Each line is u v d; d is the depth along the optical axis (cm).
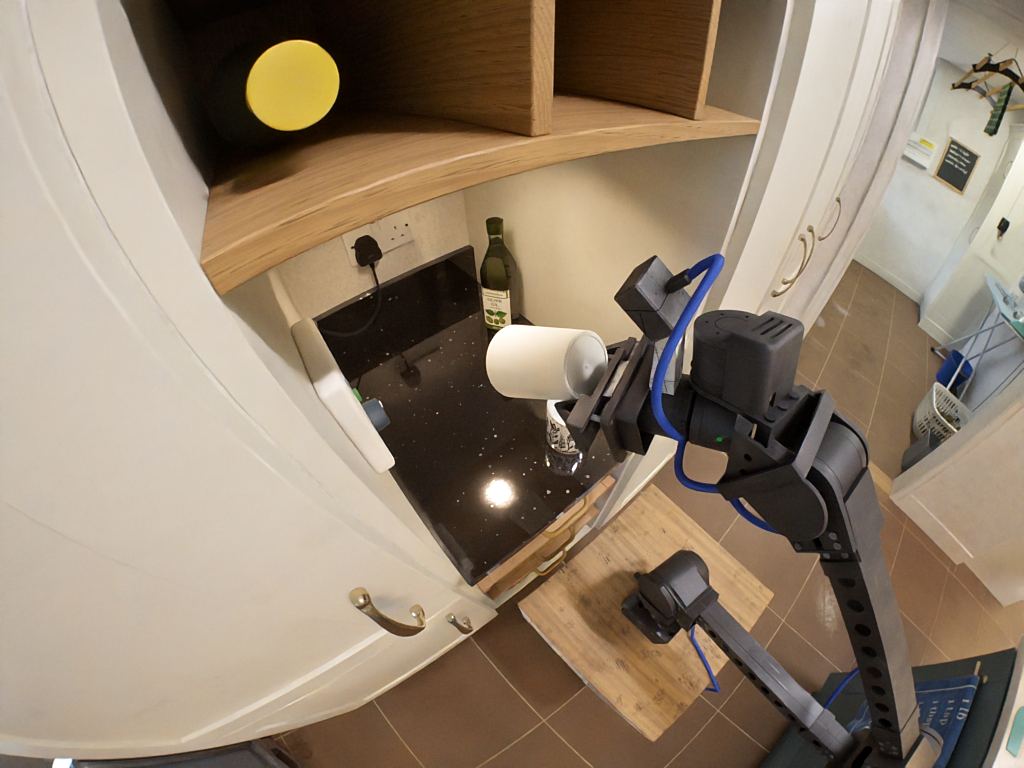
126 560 7.8
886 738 11.5
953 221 181.3
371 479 24.4
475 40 11.8
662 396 27.4
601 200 46.2
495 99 13.2
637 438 28.4
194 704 17.4
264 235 8.7
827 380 182.7
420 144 13.1
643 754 76.8
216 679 17.8
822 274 123.0
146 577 9.5
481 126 15.0
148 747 13.8
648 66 18.7
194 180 10.2
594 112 18.1
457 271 83.0
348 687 49.6
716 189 32.7
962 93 111.7
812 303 131.8
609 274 52.9
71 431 5.1
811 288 130.4
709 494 142.0
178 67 11.0
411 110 18.7
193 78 17.0
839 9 18.7
